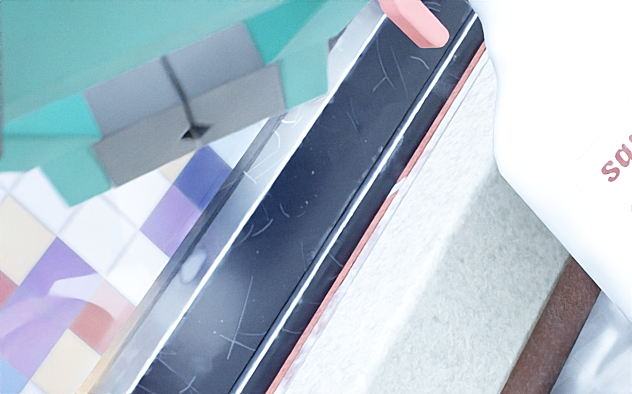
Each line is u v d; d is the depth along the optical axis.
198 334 0.615
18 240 0.604
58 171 0.133
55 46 0.090
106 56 0.094
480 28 0.741
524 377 0.713
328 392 0.595
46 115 0.125
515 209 0.655
